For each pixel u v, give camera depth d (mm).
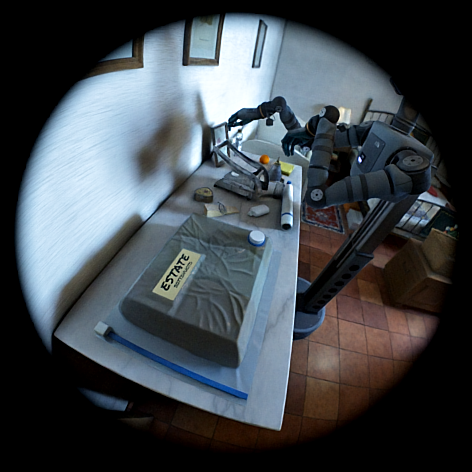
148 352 392
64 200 356
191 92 706
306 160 1341
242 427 960
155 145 607
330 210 2642
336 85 2612
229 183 895
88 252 460
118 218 541
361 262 894
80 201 397
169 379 368
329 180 3342
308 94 2810
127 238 609
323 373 1221
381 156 554
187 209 756
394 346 1389
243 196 875
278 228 752
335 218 2525
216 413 338
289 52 2486
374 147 586
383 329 1494
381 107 2602
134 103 456
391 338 1439
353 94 2620
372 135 606
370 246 832
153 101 523
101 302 456
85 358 519
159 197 732
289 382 1165
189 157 882
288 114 759
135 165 545
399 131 528
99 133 389
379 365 1276
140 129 514
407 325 1536
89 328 407
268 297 536
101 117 378
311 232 2260
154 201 706
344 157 3033
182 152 801
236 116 801
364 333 1456
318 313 1300
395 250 2255
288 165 1135
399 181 454
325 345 1364
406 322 1557
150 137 569
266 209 790
